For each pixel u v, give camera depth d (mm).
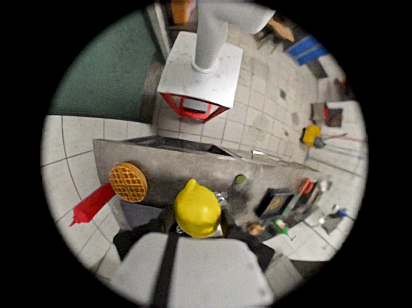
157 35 370
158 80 862
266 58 889
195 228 97
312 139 1122
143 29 248
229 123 1164
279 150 1432
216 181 361
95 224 216
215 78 318
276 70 970
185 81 307
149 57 502
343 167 731
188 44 244
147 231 70
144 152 286
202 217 100
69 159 137
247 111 1144
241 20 68
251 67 938
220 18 78
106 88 282
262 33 693
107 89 291
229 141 1238
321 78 900
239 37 738
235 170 360
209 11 62
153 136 854
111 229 315
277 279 195
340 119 749
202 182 353
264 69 957
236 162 349
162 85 297
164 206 365
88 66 128
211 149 1037
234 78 325
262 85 1044
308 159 1597
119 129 408
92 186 243
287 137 1383
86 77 147
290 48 674
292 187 495
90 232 174
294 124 1328
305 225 565
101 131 279
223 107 392
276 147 1400
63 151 113
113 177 255
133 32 208
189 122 1090
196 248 51
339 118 768
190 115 871
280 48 806
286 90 1101
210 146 1025
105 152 256
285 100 1156
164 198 352
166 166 313
